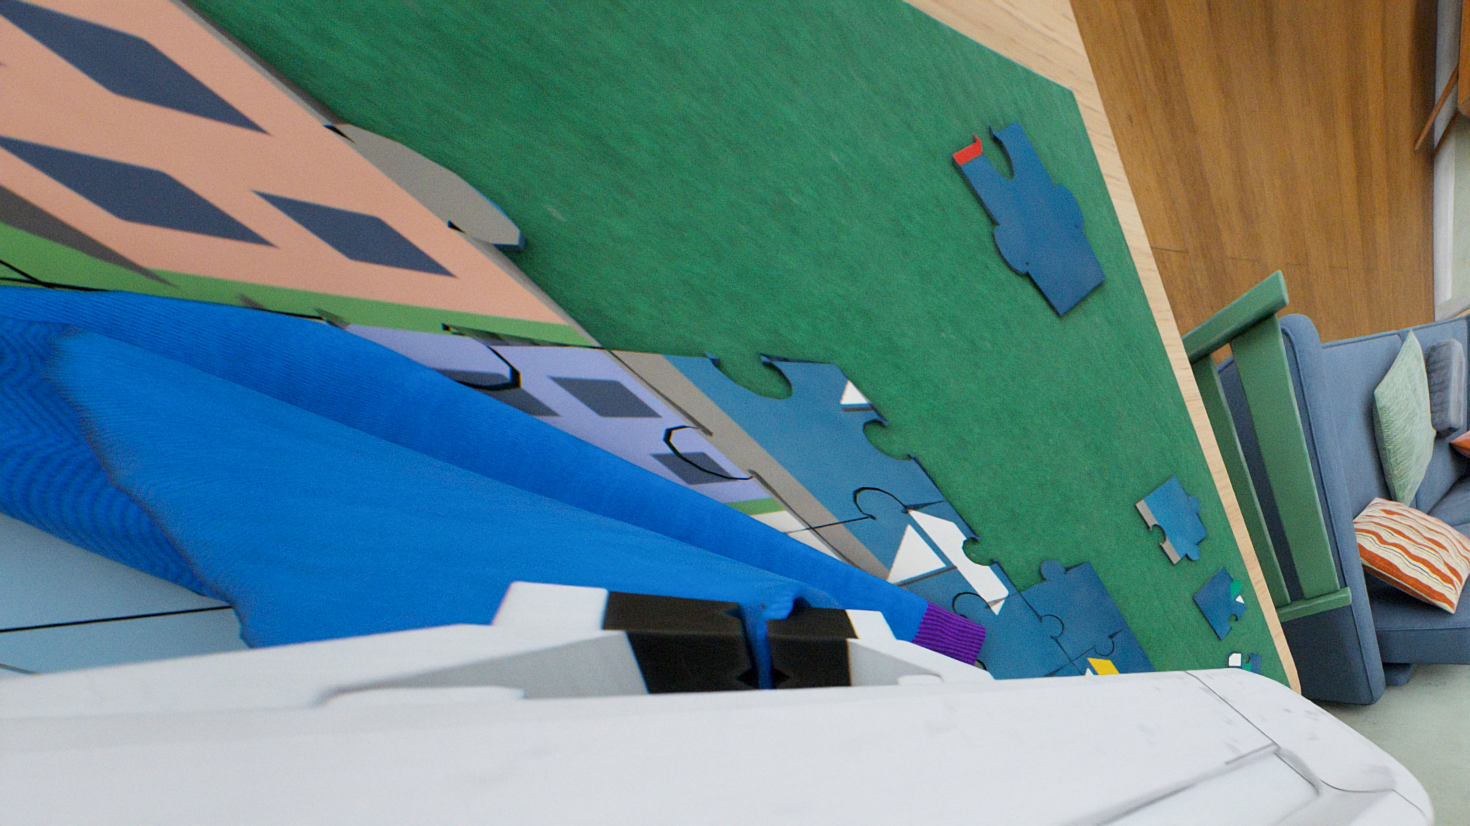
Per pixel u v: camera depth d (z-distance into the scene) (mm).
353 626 74
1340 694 1108
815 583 159
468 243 130
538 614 61
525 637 57
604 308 141
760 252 159
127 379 94
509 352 132
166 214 115
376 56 128
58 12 113
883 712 53
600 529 92
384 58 128
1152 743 69
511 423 126
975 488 203
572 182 140
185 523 82
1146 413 274
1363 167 1826
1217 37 1199
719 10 158
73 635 112
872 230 178
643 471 137
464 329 129
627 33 147
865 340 176
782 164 164
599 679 61
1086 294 239
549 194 138
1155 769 63
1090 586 249
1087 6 946
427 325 127
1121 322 257
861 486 173
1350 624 939
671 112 151
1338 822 58
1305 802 75
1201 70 1164
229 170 118
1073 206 232
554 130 139
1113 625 263
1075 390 237
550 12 141
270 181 120
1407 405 1141
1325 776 82
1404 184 2140
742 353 156
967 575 201
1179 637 311
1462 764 855
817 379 165
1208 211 1202
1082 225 235
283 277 120
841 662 78
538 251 136
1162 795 61
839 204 172
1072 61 237
